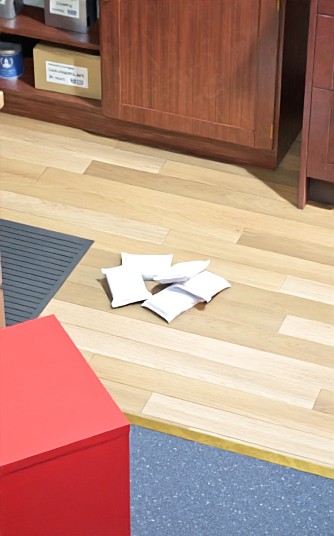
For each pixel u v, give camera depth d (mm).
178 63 4848
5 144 5122
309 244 4665
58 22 5047
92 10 5036
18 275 4526
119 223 4753
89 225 4744
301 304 4426
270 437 3976
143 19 4806
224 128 4914
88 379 3255
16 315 4377
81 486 3186
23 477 3094
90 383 3245
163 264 4534
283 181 4944
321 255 4620
